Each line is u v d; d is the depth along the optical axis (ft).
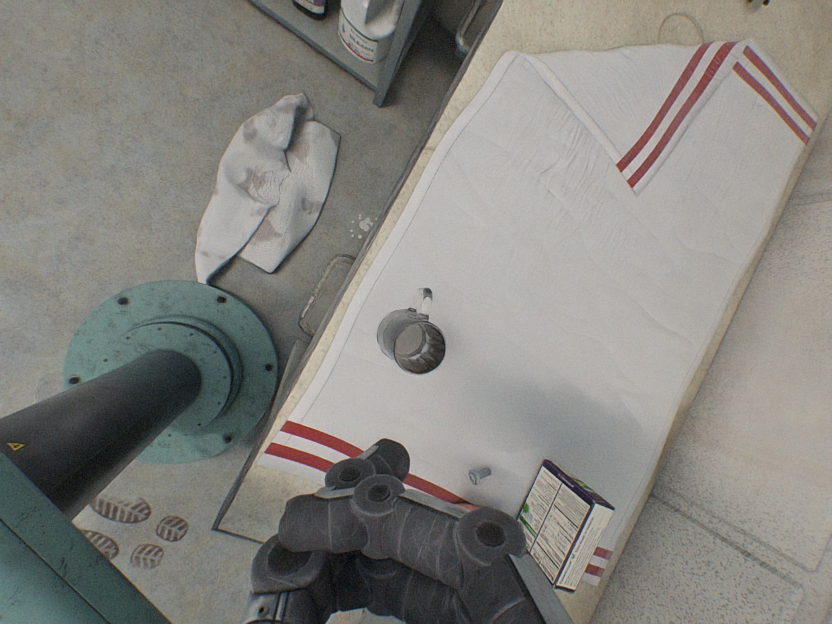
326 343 1.031
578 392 1.281
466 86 1.081
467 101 1.086
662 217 1.320
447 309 1.119
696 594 1.160
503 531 0.297
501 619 0.239
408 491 0.350
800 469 1.090
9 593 0.907
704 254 1.388
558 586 1.025
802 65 1.454
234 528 1.003
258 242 3.420
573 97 1.172
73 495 1.478
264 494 1.018
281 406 1.008
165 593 3.618
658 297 1.345
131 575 3.522
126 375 2.287
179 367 2.839
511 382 1.203
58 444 1.495
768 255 1.462
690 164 1.335
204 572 3.702
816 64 1.475
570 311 1.244
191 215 3.412
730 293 1.441
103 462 1.685
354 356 1.051
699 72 1.297
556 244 1.207
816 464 1.066
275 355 3.575
